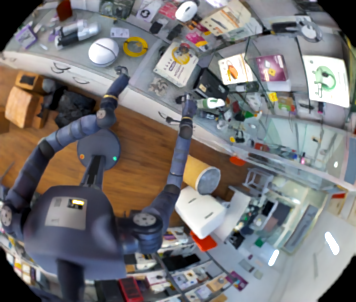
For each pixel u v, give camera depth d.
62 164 1.162
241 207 2.616
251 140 1.578
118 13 0.256
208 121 0.920
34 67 0.381
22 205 0.118
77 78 0.578
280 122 0.871
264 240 2.809
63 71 0.486
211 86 0.773
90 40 0.373
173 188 0.591
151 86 0.618
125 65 0.536
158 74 0.643
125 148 1.590
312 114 0.481
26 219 0.102
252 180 3.665
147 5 0.239
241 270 1.740
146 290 0.965
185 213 1.764
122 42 0.473
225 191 3.107
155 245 0.265
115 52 0.398
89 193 0.321
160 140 1.821
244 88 0.673
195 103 0.661
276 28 0.168
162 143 1.850
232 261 2.067
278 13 0.134
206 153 2.357
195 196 2.036
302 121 0.620
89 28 0.284
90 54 0.345
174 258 1.607
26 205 0.135
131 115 1.517
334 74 0.121
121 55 0.503
